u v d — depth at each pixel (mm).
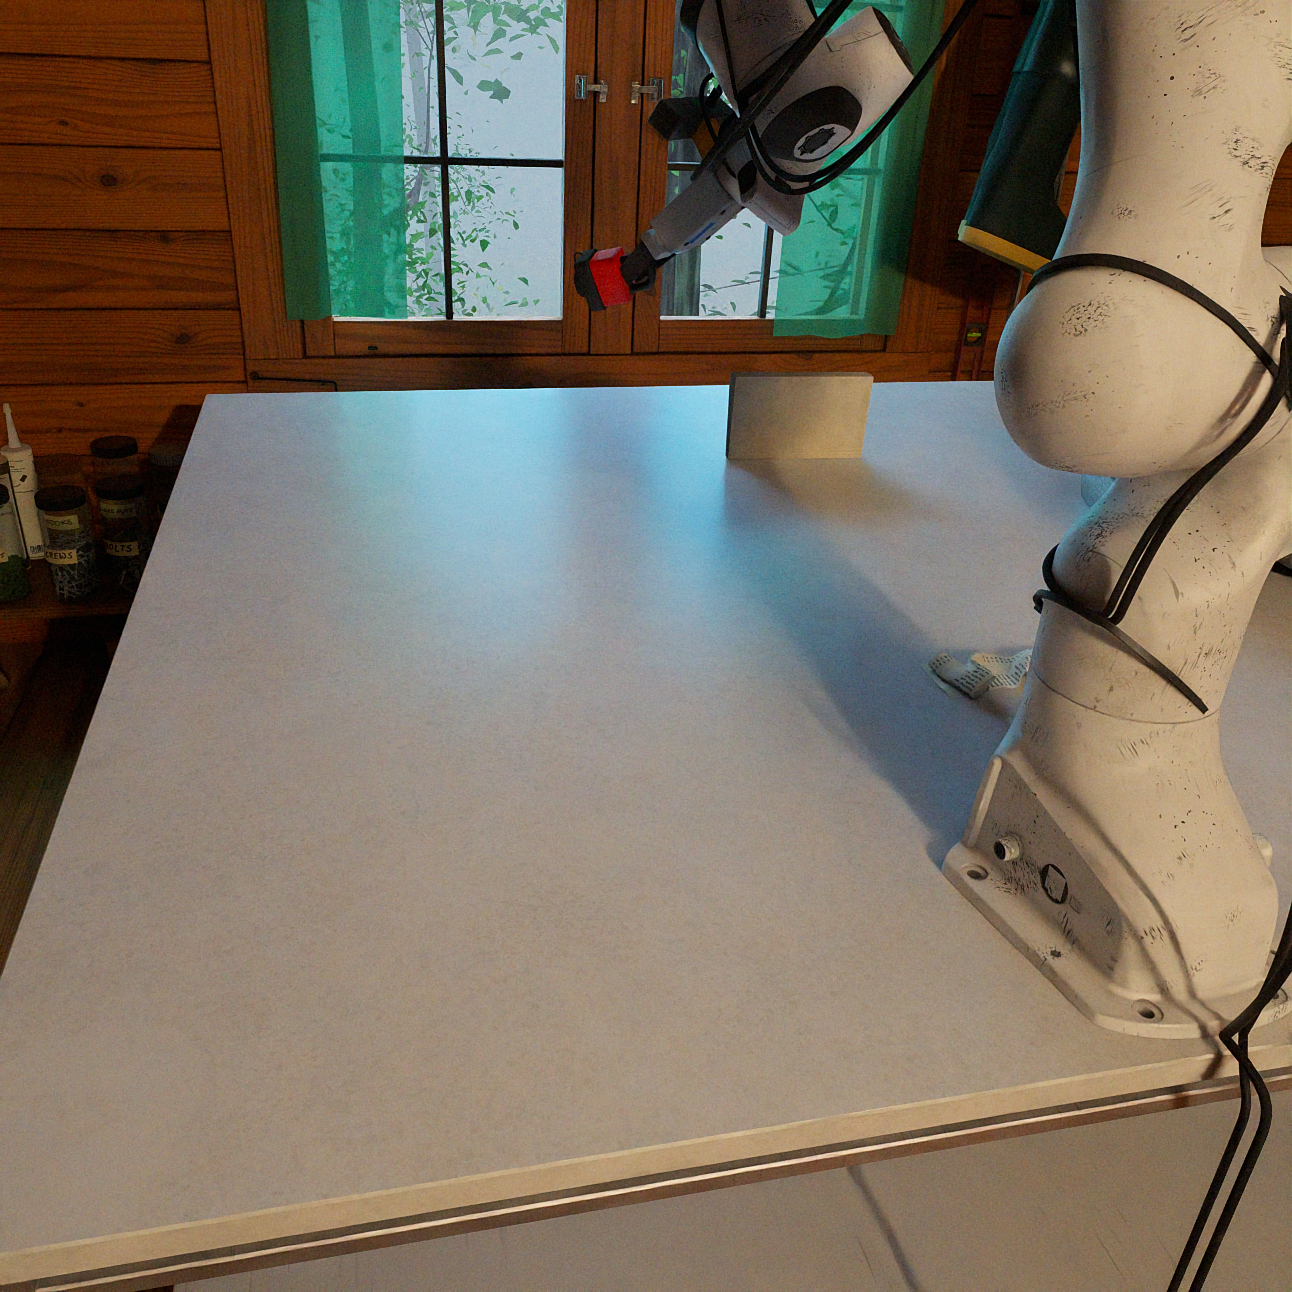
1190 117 549
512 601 1075
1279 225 2582
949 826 799
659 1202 1063
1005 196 1914
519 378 2342
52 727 2115
